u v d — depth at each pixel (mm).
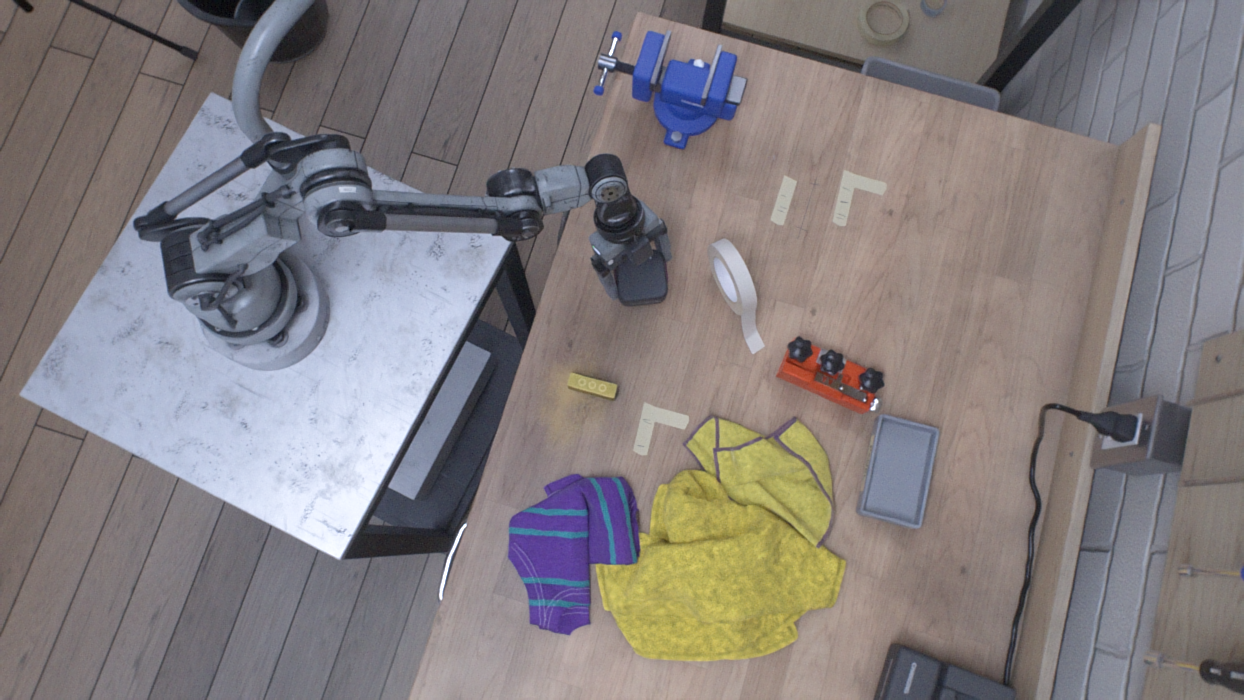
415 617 1970
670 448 1150
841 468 1146
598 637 1102
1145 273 1166
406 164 2183
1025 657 1076
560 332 1179
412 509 1800
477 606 1109
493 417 1839
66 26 2249
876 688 1093
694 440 1144
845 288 1194
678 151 1232
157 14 2258
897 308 1189
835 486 1142
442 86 2225
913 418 1160
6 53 2233
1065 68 1681
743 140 1235
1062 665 1085
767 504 1119
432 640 1100
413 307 1147
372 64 2235
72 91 2214
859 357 1175
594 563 1115
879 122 1242
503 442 1150
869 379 1122
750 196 1219
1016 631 1101
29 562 1988
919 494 1134
